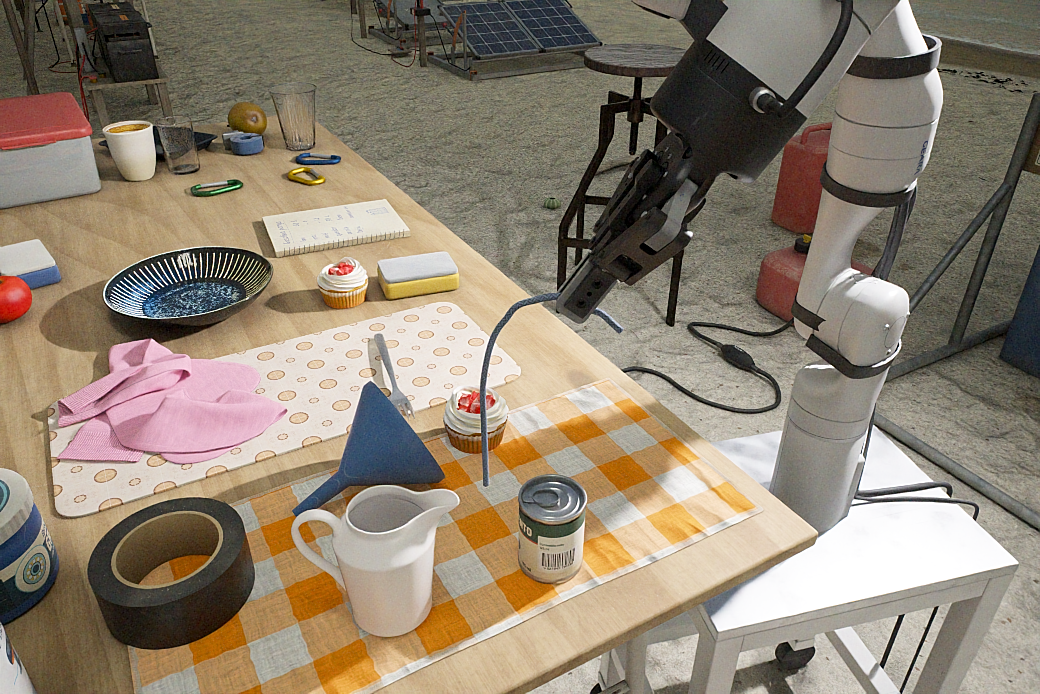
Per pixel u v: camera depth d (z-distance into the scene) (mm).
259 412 816
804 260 2515
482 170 3801
